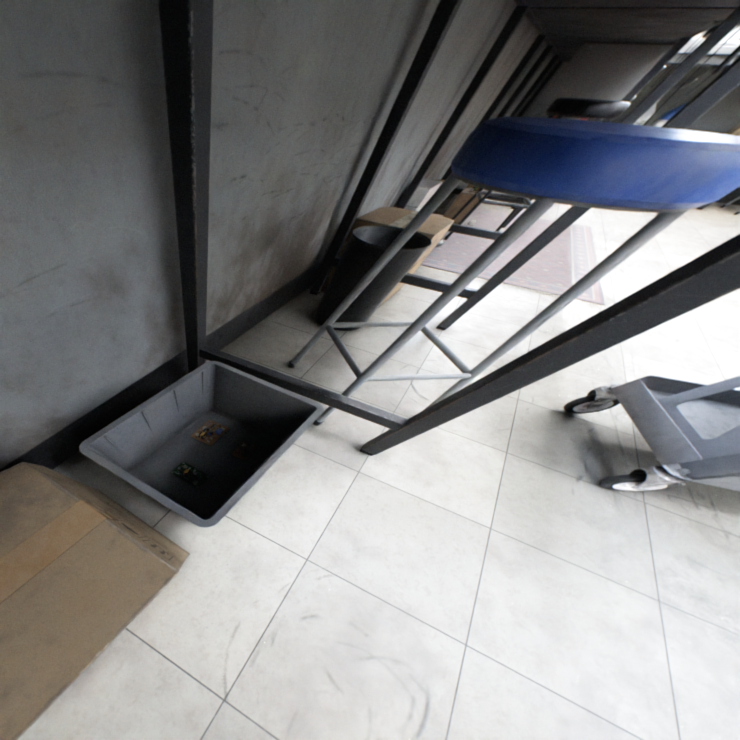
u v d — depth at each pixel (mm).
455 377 539
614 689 403
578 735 373
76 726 360
